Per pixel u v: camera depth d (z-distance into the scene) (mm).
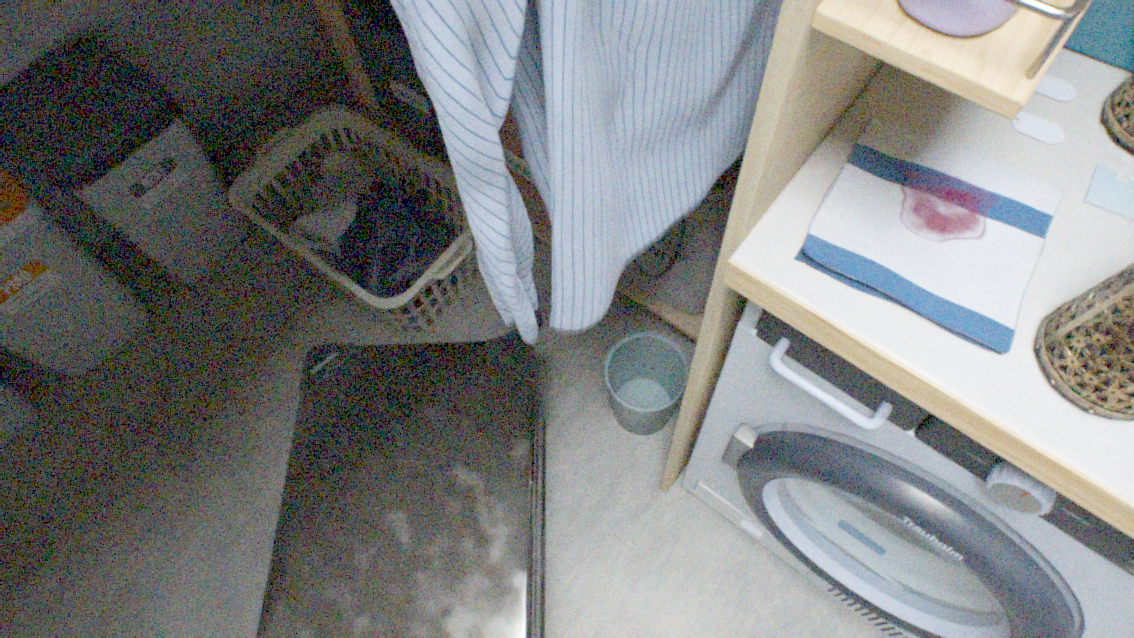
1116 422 517
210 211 1588
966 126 655
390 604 992
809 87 496
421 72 320
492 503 1056
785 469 853
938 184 610
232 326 1614
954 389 533
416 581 1006
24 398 1485
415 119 1529
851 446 781
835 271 580
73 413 1524
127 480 1450
